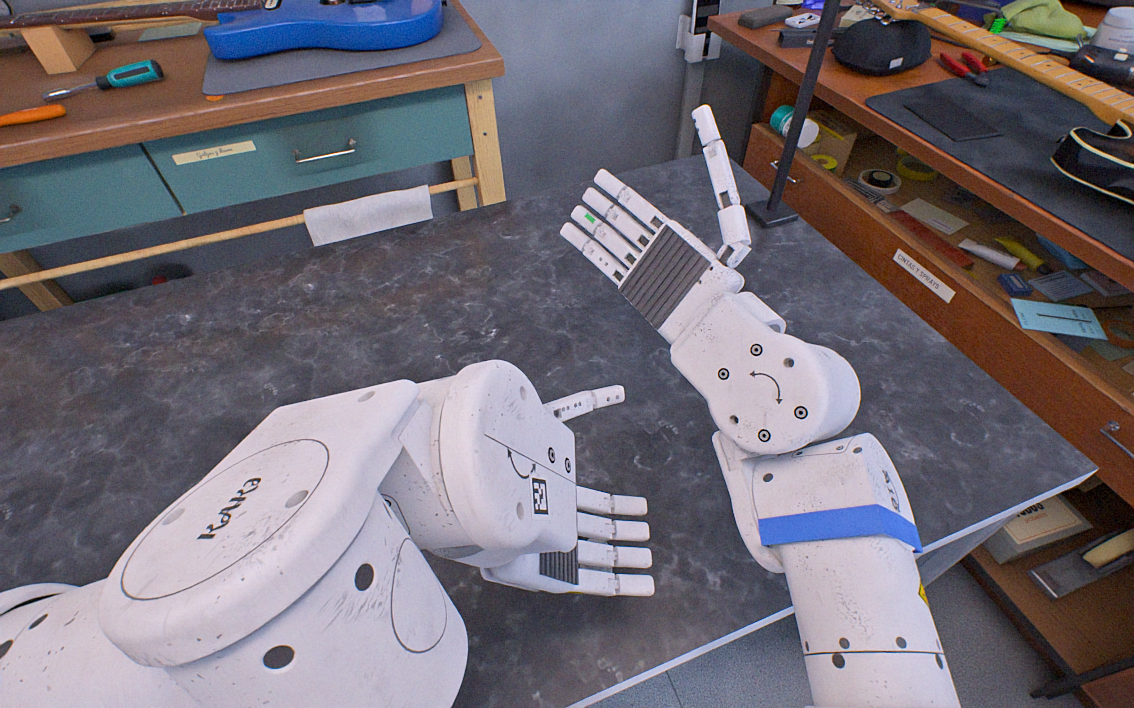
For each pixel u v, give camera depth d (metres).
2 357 0.752
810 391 0.349
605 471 0.597
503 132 1.566
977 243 1.106
